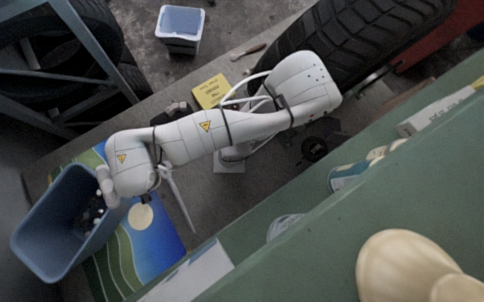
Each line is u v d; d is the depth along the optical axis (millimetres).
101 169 579
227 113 445
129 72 1600
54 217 918
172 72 2250
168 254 996
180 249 1001
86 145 1159
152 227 1031
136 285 964
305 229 236
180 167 453
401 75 2151
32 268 736
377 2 617
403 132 568
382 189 246
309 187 544
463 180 248
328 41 643
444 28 1712
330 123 1154
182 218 1042
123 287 963
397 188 246
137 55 2322
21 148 1269
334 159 563
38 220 844
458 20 1626
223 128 430
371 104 1192
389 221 237
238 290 221
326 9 647
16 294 832
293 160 1112
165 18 2142
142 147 441
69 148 1156
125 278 973
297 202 534
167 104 1219
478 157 255
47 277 732
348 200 244
